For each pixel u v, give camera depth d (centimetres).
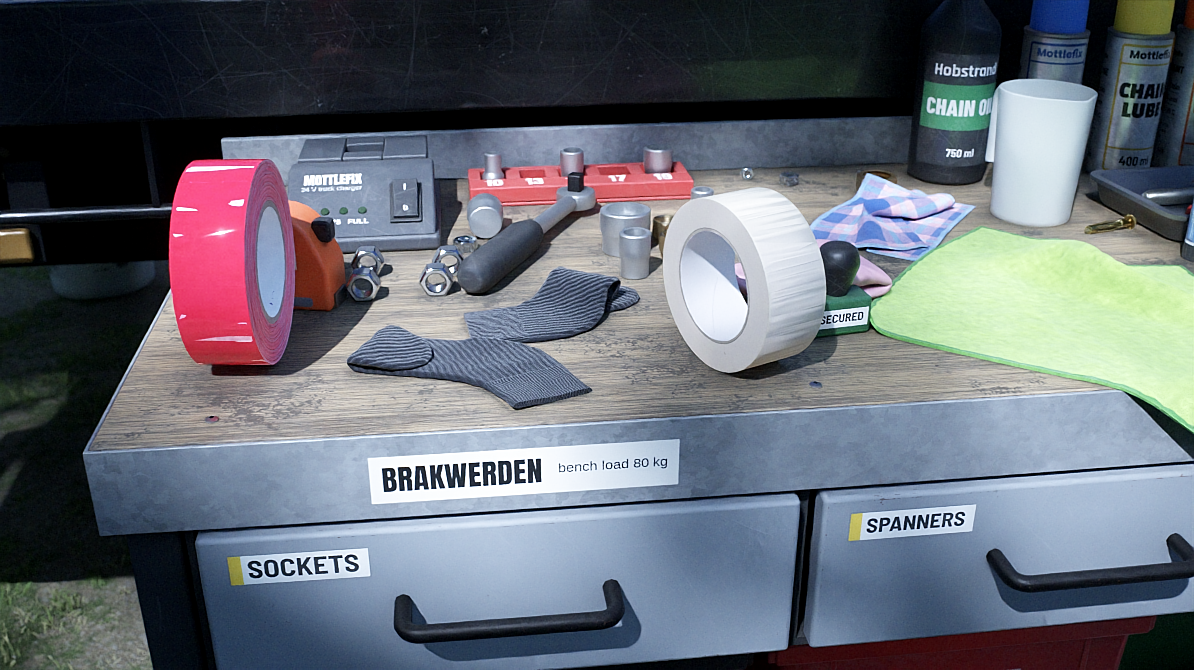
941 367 82.7
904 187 121.9
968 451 80.0
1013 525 82.5
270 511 75.2
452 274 98.4
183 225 74.7
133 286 308.7
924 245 104.3
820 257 77.4
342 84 120.2
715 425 76.7
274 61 118.4
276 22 116.9
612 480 77.4
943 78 118.2
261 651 78.9
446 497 76.3
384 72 120.2
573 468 76.6
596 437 75.9
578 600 80.4
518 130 123.2
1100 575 80.2
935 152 121.3
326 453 74.0
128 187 199.2
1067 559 84.4
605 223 102.1
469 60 120.8
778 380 80.9
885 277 92.9
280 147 120.8
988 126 121.1
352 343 86.5
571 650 82.1
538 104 123.5
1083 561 84.6
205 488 74.0
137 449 72.4
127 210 123.8
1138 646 124.4
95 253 203.1
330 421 75.6
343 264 94.0
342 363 83.4
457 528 76.9
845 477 79.6
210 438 73.5
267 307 83.9
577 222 111.6
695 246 82.9
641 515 78.3
